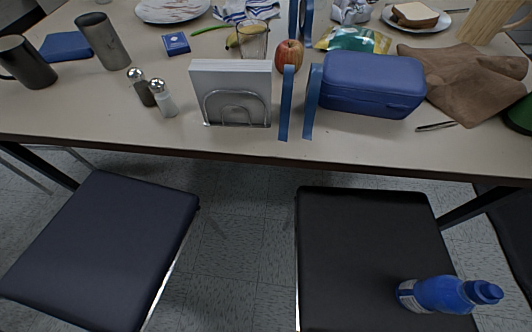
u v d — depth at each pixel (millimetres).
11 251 1079
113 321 519
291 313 917
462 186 1221
